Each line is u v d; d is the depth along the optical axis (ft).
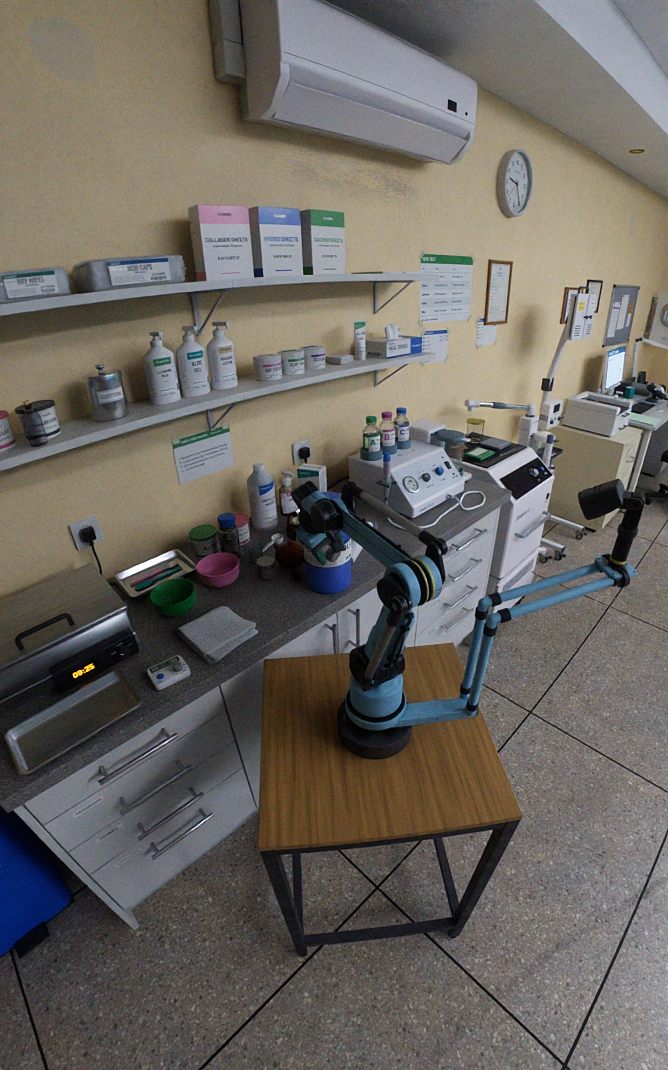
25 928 3.897
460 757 2.924
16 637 2.955
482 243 6.609
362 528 2.535
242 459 5.184
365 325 5.168
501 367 8.371
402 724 2.908
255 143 3.778
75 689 3.250
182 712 3.465
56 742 2.838
